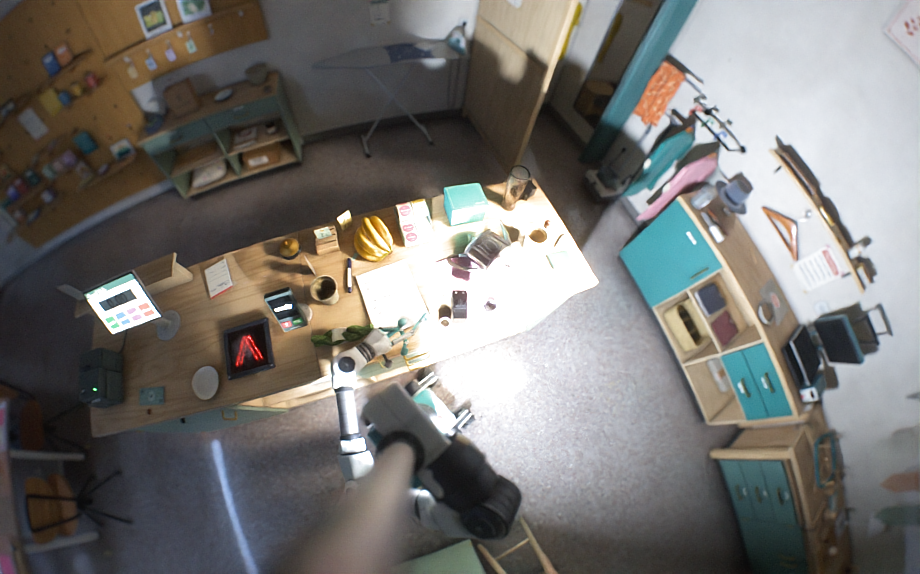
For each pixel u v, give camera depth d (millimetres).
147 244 1852
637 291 2249
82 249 1694
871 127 613
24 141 763
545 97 3066
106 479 966
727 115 1442
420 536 1350
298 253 1020
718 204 1640
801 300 1284
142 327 800
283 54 1700
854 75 587
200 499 1196
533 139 2922
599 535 1422
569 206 2550
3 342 1023
